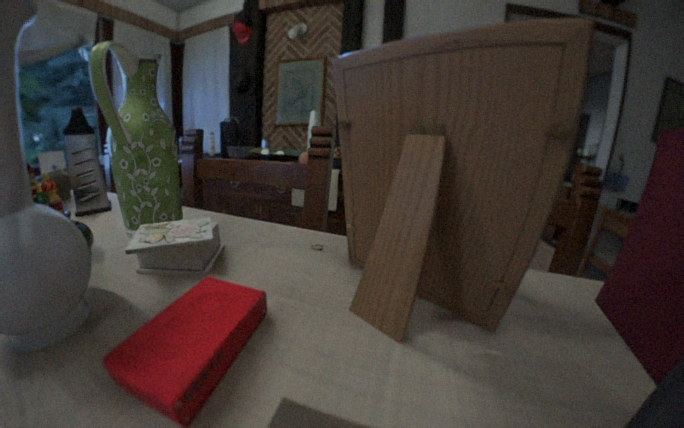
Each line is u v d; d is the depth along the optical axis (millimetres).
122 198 271
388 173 186
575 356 131
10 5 57
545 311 190
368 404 115
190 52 1902
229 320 140
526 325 173
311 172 448
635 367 105
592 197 310
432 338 165
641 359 107
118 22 1314
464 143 130
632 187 1039
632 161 995
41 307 98
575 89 74
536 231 116
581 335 151
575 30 63
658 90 771
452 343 159
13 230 88
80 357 111
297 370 135
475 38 97
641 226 145
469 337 164
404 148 157
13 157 89
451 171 145
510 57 90
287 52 1614
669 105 755
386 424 103
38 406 73
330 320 183
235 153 1499
